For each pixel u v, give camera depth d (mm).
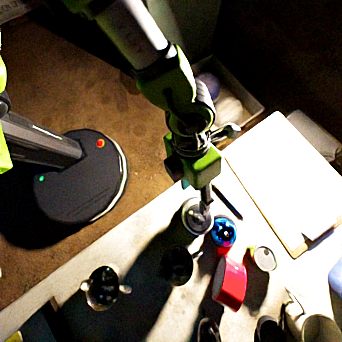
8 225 1285
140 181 1341
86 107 1567
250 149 651
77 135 1211
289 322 478
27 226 1276
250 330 496
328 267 533
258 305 512
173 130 270
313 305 507
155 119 1499
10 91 1659
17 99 1628
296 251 546
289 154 638
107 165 1135
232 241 527
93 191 1087
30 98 1625
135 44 197
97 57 1740
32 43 1839
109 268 552
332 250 546
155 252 563
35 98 1622
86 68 1703
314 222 563
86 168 1135
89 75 1676
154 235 579
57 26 1902
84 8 177
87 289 491
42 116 1558
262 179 615
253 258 516
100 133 1209
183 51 1242
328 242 552
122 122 1505
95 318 519
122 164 1160
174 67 211
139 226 589
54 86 1654
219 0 1044
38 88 1656
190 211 483
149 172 1360
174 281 493
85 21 1906
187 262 539
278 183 609
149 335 502
